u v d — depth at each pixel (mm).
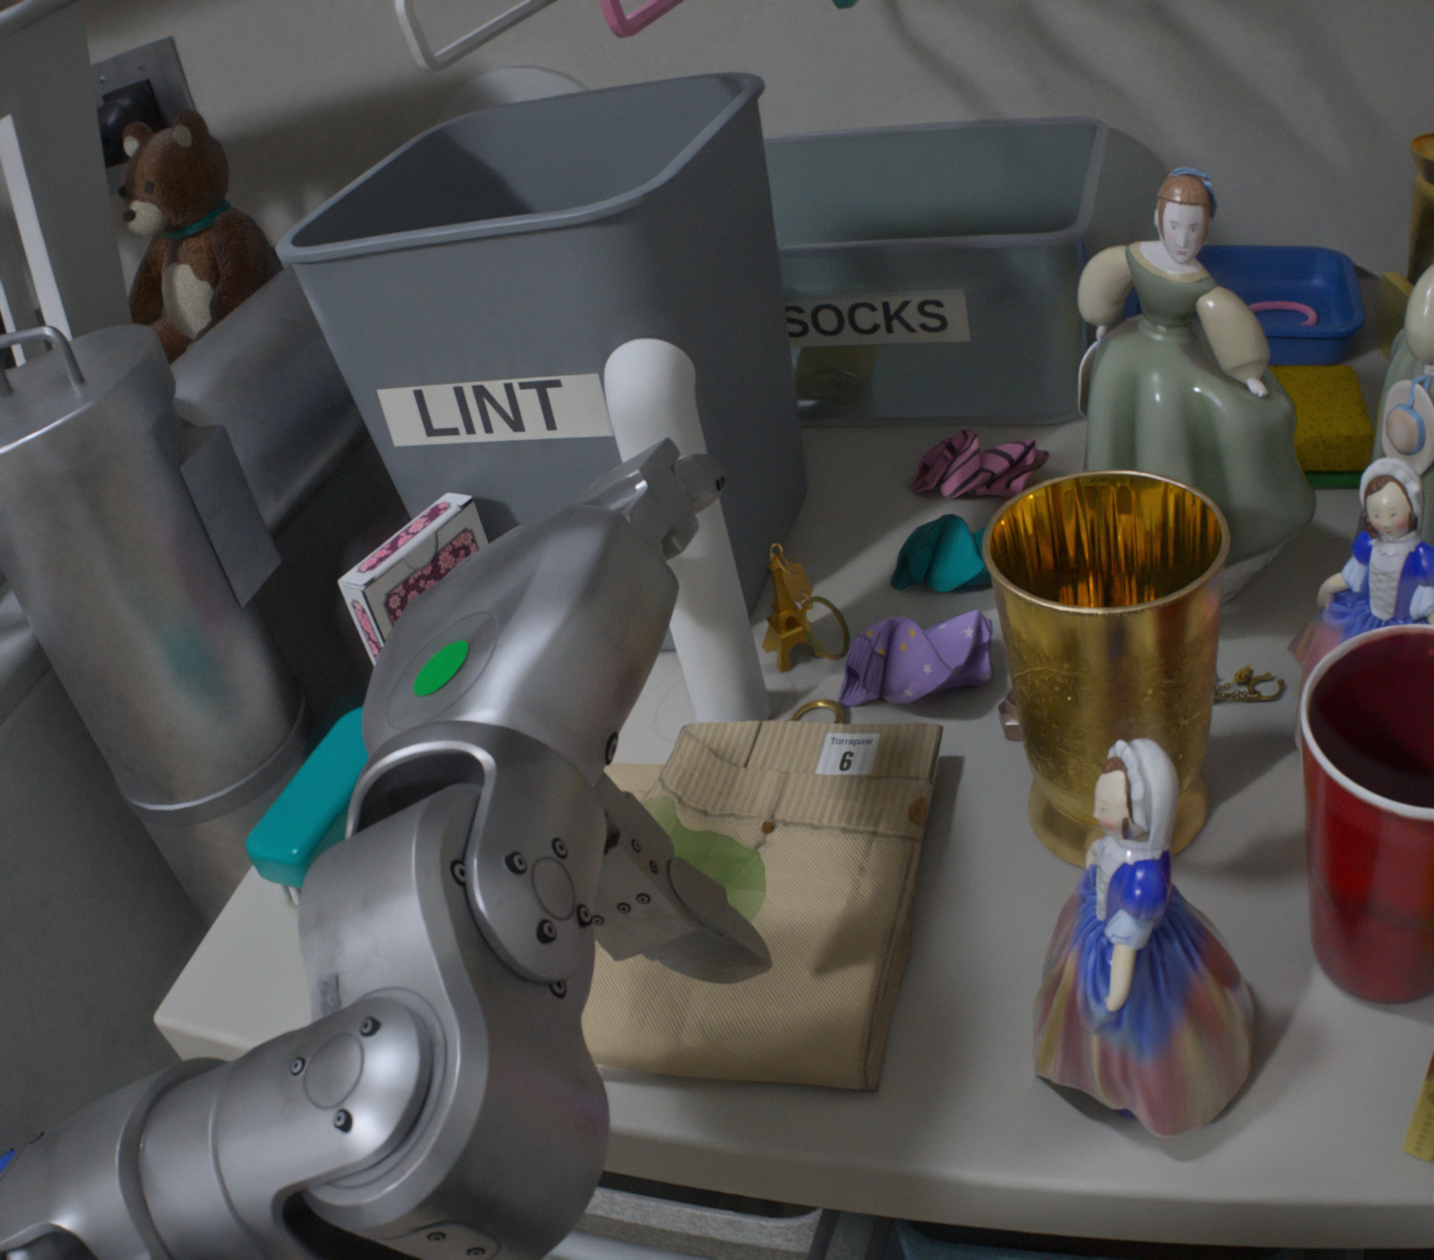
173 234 805
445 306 517
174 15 903
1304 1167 351
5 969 586
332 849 295
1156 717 417
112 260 719
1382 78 694
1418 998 379
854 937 440
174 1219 256
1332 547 573
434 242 493
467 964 261
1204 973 361
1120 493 449
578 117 628
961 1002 432
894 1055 421
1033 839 481
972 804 502
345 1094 240
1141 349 512
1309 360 693
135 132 790
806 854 474
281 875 510
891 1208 402
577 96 621
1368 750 397
